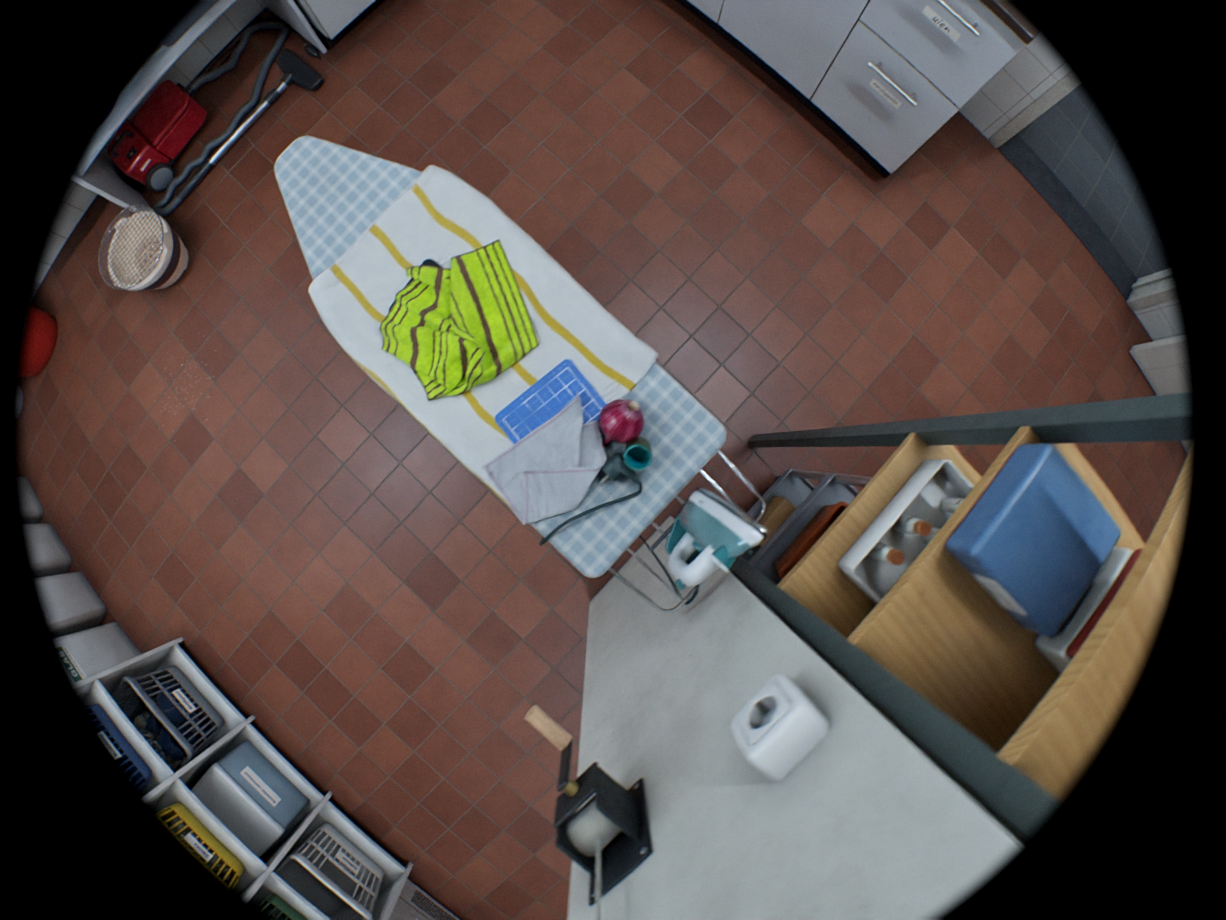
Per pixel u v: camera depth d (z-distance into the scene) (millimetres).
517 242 937
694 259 1841
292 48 1863
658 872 480
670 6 1877
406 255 946
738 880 396
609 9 1875
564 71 1864
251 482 1802
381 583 1793
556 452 924
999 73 1601
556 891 1756
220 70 1798
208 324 1821
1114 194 1870
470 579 1796
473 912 1750
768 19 1570
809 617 685
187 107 1688
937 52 1234
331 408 1813
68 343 1814
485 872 1757
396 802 1765
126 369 1813
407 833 1760
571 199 1846
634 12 1875
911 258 1848
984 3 990
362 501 1803
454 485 1807
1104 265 1853
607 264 1838
